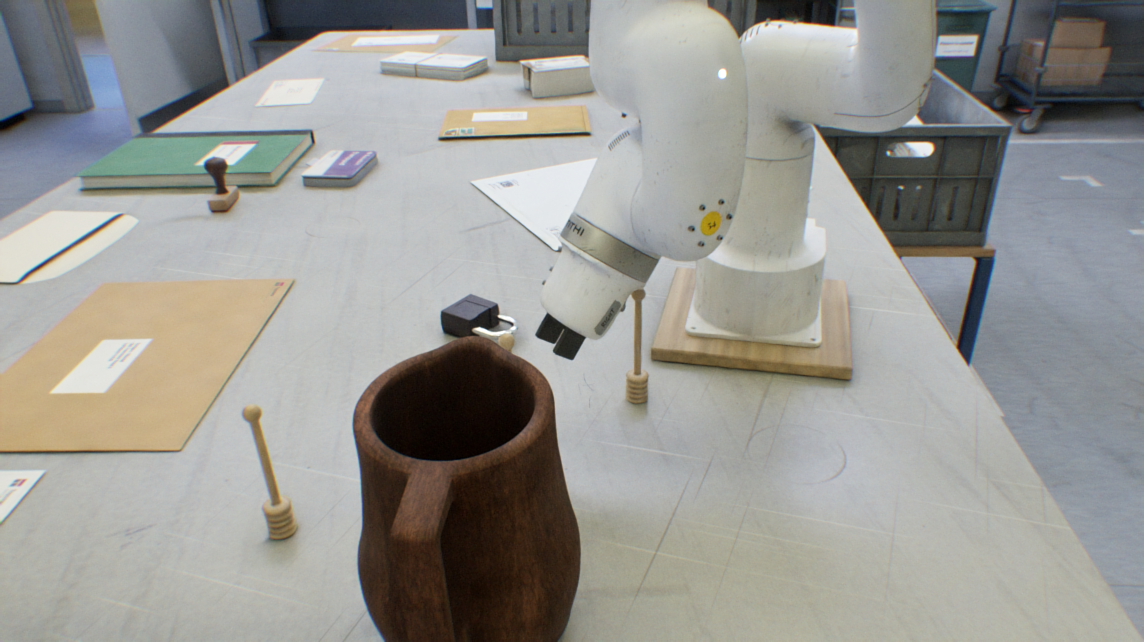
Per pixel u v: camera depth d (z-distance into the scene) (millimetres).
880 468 667
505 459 416
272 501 605
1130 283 2620
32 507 652
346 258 1043
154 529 627
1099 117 4175
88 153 4084
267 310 921
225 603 563
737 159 575
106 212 1191
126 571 590
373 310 921
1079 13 4184
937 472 661
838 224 1096
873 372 788
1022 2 4177
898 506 628
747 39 731
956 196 1890
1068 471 1851
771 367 788
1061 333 2367
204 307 929
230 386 795
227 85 4608
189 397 775
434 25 4418
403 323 894
